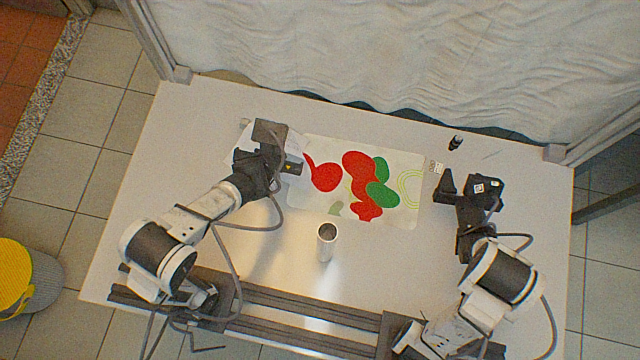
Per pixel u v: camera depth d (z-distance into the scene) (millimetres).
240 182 788
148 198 1148
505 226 1132
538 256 1109
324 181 1162
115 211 1137
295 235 1121
